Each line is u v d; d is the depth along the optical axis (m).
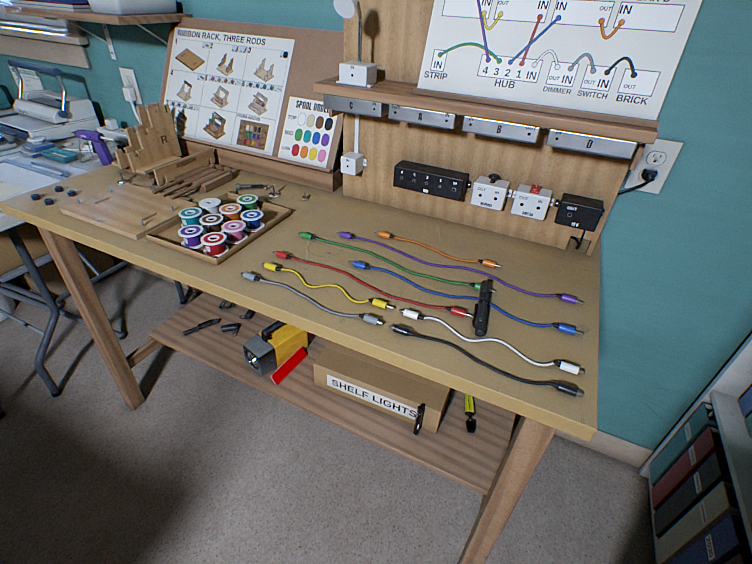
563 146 0.662
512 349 0.618
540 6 0.643
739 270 0.916
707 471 0.952
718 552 0.831
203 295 1.609
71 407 1.420
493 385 0.563
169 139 1.139
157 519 1.138
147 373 1.554
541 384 0.563
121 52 1.398
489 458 1.094
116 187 1.011
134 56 1.381
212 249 0.783
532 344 0.632
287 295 0.708
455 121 0.723
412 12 0.766
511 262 0.823
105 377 1.531
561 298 0.721
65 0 1.169
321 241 0.861
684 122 0.824
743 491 0.831
